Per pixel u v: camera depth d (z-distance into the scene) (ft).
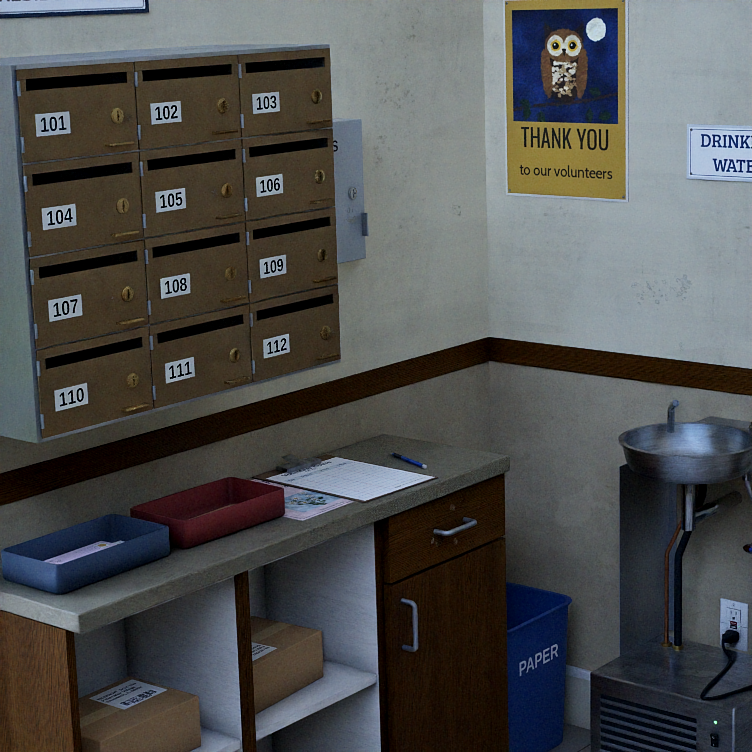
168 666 11.321
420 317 13.696
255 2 11.944
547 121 13.662
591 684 13.022
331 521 11.242
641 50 13.044
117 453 11.408
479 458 12.616
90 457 11.235
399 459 12.656
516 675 13.502
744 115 12.609
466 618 12.564
